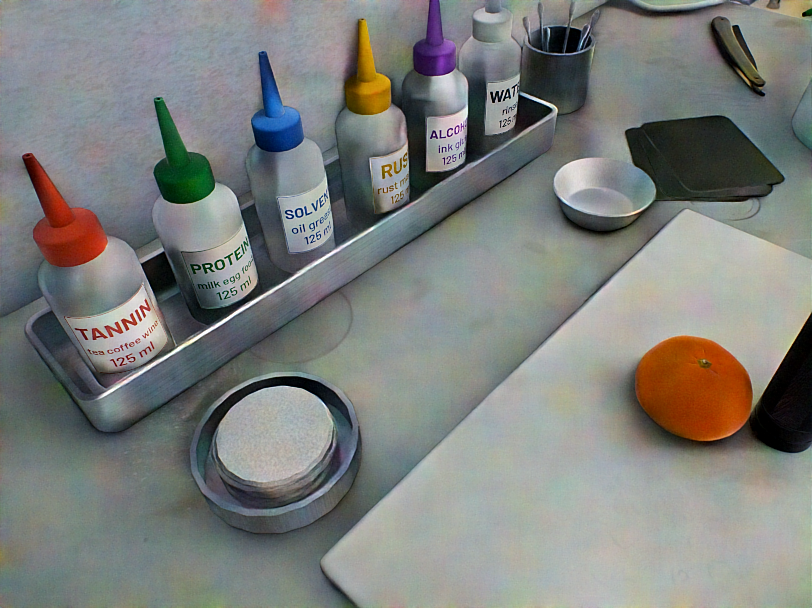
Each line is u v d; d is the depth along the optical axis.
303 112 0.539
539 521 0.294
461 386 0.368
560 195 0.473
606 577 0.276
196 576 0.298
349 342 0.395
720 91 0.593
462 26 0.626
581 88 0.564
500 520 0.295
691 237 0.428
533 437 0.325
